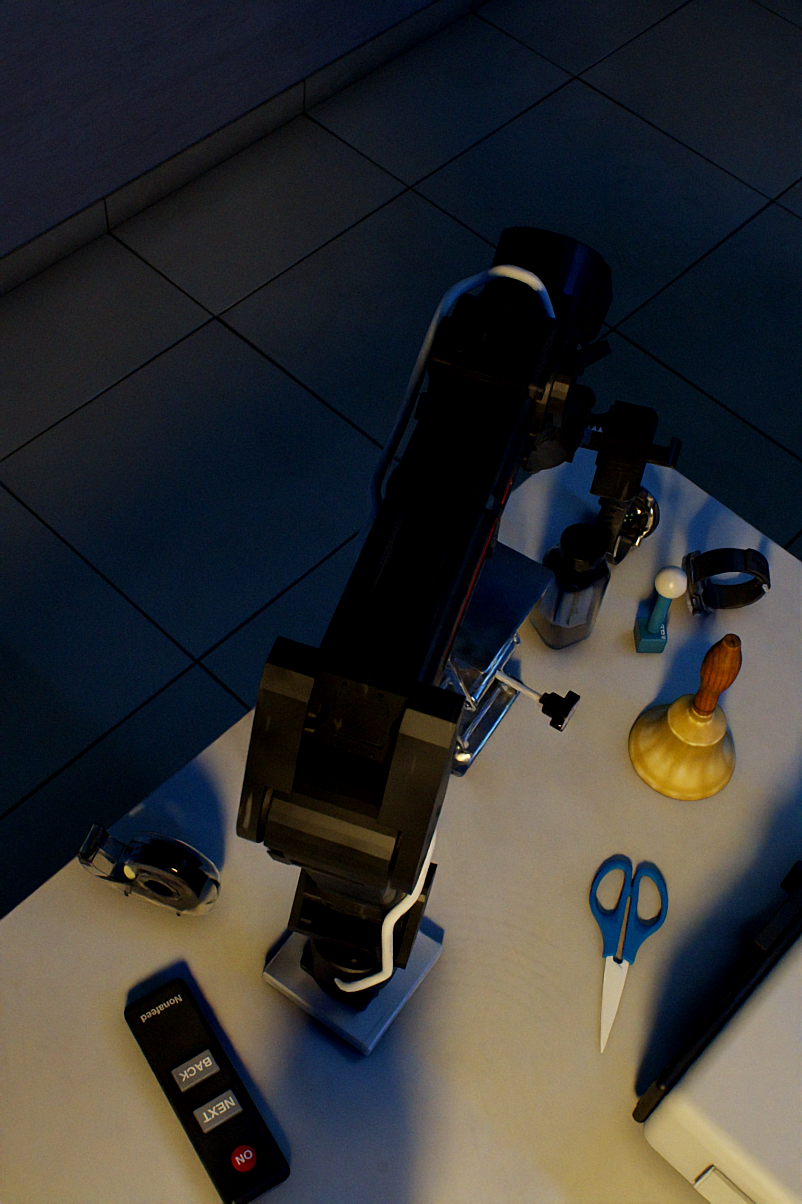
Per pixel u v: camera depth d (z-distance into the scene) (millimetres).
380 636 643
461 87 2753
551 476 1282
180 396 2289
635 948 1041
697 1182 922
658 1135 933
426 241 2517
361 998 989
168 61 2345
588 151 2676
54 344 2332
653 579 1228
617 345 2411
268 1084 979
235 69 2478
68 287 2402
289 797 660
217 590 2094
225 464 2221
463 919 1052
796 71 2847
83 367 2309
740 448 2306
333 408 2299
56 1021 992
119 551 2120
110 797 1906
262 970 1021
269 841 671
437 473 701
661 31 2889
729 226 2589
